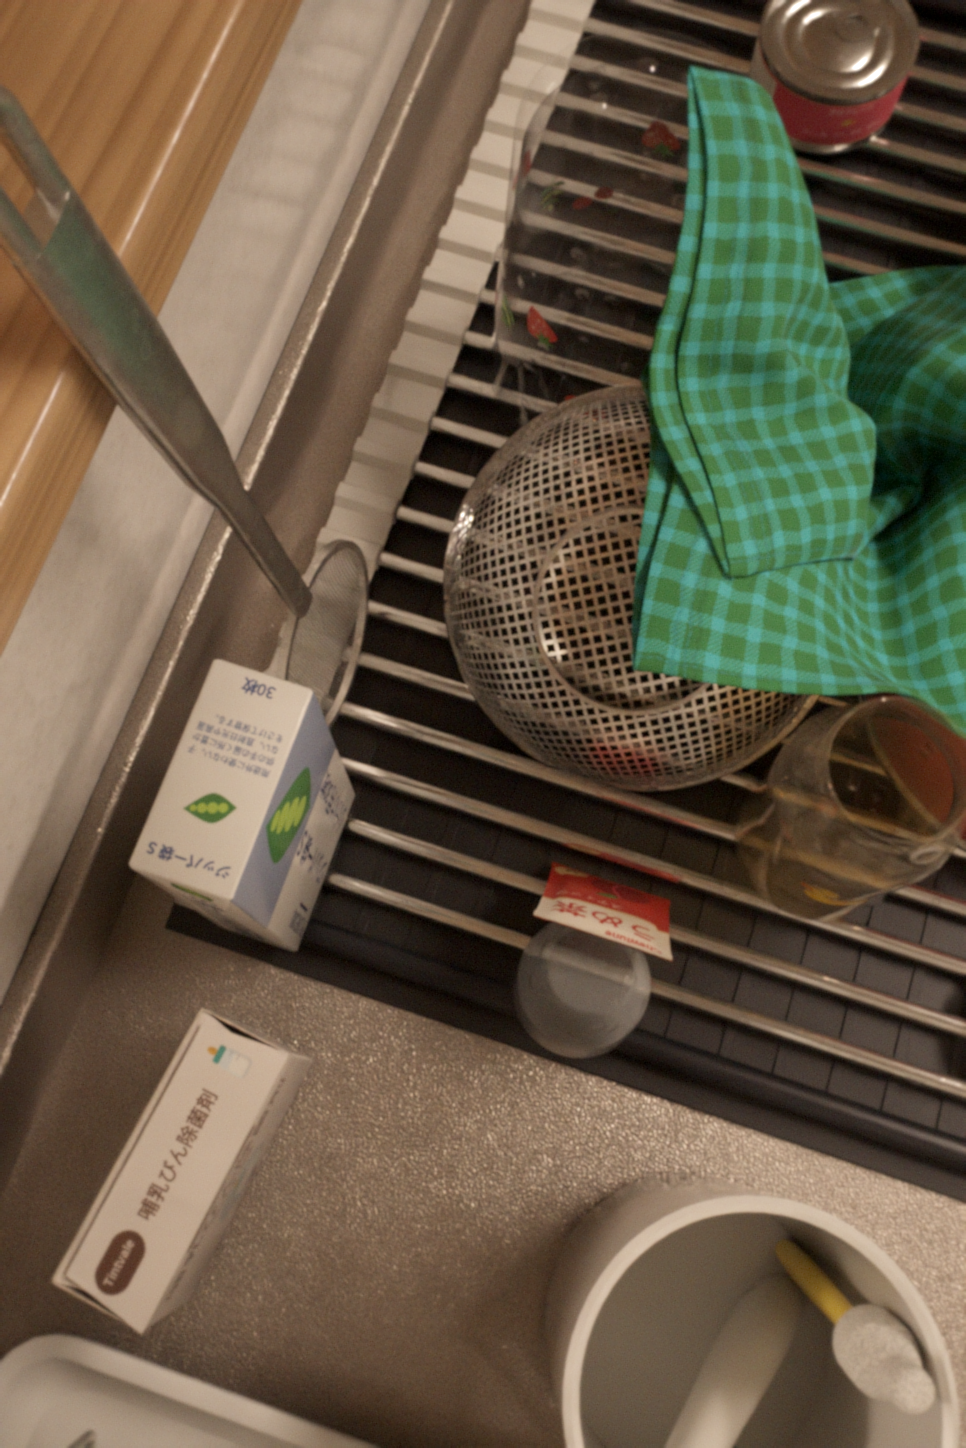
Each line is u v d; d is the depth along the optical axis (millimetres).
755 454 418
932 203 558
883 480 489
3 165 301
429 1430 436
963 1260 451
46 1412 434
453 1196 456
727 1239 446
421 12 532
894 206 568
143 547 422
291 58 417
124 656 436
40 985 428
